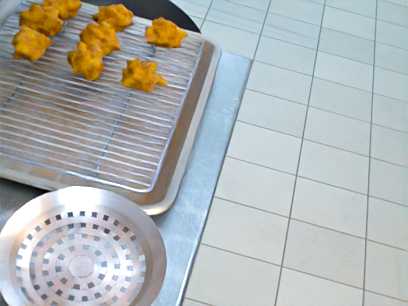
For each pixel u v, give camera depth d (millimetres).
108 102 1035
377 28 3535
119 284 781
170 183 902
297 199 2506
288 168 2621
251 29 3302
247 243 2308
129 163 906
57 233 804
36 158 923
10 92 1011
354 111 2969
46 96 1019
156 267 784
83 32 1071
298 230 2394
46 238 800
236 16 3365
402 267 2357
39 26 1063
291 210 2463
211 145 1013
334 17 3536
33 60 1015
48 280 776
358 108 2990
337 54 3281
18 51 1007
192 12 3317
